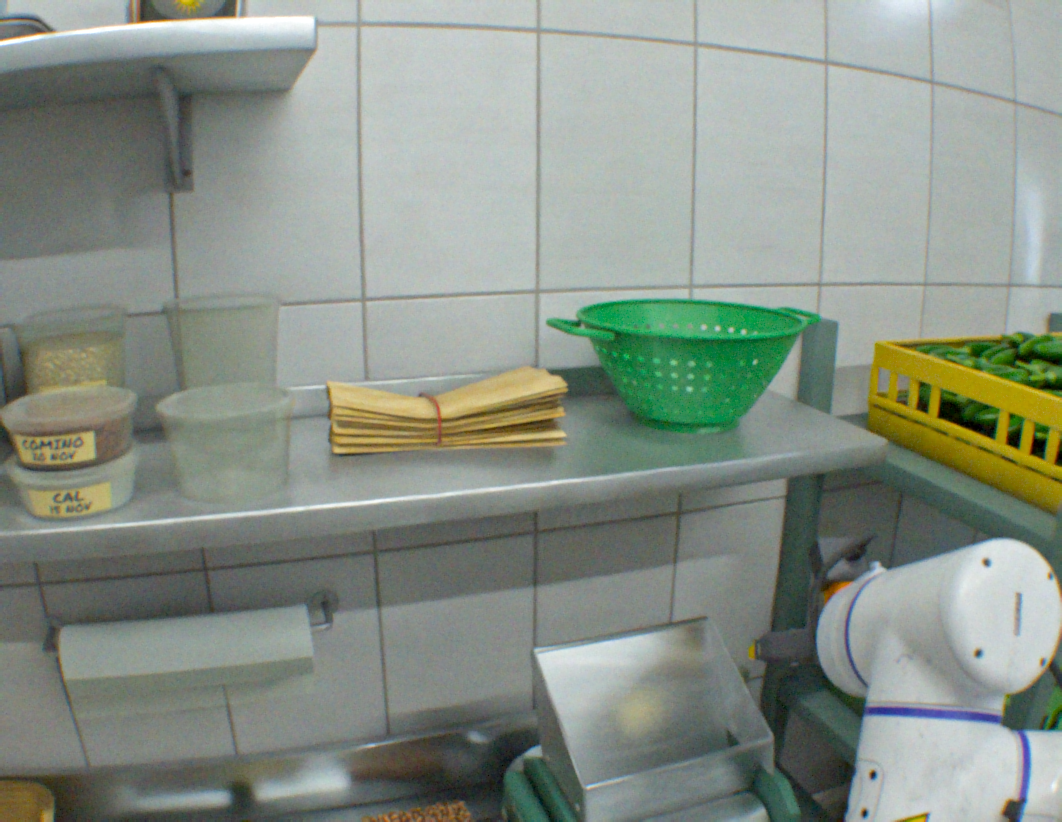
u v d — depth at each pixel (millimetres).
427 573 1050
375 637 1051
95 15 766
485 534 1061
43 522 634
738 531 1184
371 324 949
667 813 782
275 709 1034
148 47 555
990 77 1135
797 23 1013
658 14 956
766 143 1043
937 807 458
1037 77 1168
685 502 1142
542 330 1015
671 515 1142
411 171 919
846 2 1027
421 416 820
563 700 782
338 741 1073
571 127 961
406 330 964
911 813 463
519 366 1017
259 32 578
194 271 873
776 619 1232
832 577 685
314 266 913
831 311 1140
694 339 793
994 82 1140
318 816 1054
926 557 1332
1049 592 476
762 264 1086
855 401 1193
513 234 973
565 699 783
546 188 971
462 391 856
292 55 607
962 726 474
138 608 945
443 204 939
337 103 874
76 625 873
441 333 977
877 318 1169
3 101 673
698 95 998
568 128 960
